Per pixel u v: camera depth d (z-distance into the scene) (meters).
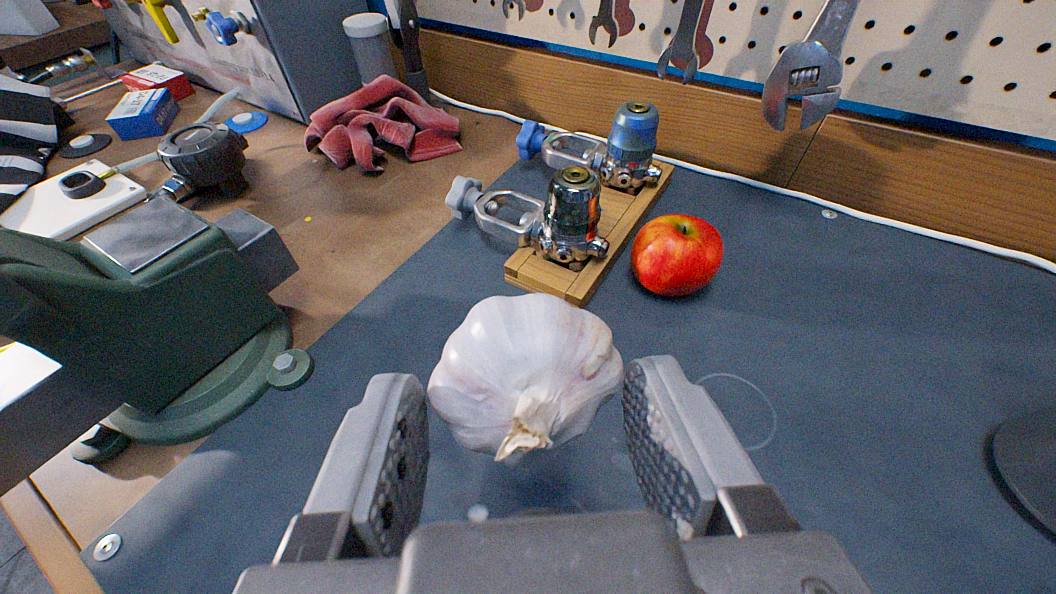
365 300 0.358
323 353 0.325
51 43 0.860
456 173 0.480
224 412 0.286
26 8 0.828
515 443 0.084
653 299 0.347
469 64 0.541
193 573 0.233
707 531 0.084
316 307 0.359
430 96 0.559
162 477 0.271
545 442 0.085
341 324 0.342
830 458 0.260
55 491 0.268
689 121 0.437
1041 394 0.281
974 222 0.362
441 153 0.506
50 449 0.241
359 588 0.062
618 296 0.350
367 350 0.325
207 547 0.242
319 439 0.280
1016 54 0.286
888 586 0.218
